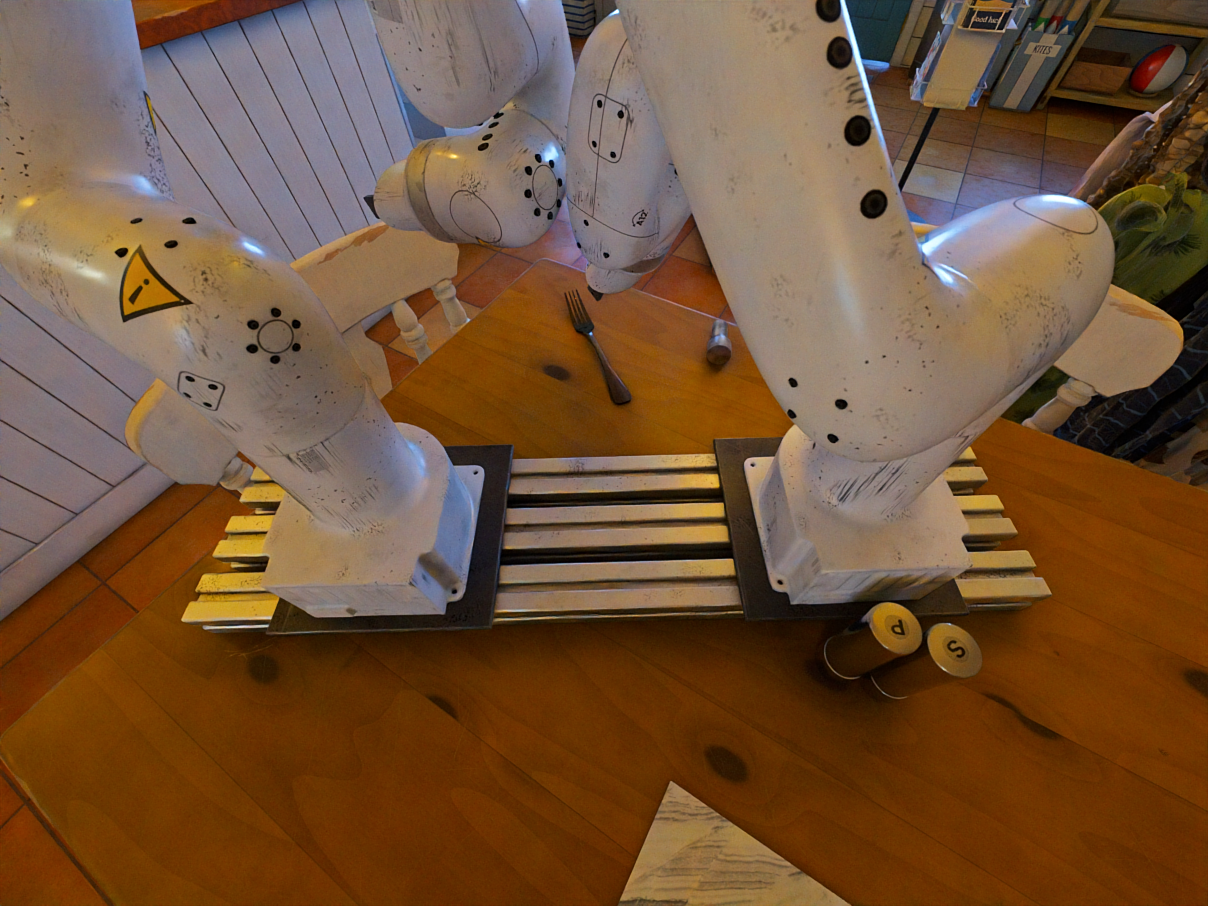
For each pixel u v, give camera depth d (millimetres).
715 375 598
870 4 3147
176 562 1266
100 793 359
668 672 402
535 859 333
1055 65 2627
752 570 403
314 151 1394
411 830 344
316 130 1377
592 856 334
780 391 201
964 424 183
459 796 355
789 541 356
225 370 214
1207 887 321
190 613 394
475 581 401
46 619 1184
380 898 323
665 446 536
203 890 326
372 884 327
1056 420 609
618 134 301
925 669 314
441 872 330
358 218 1593
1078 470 511
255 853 337
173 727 383
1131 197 873
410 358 1698
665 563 414
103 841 342
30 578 1198
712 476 464
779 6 134
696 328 649
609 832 341
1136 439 1004
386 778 362
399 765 366
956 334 162
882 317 156
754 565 406
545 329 652
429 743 374
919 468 293
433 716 385
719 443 480
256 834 343
